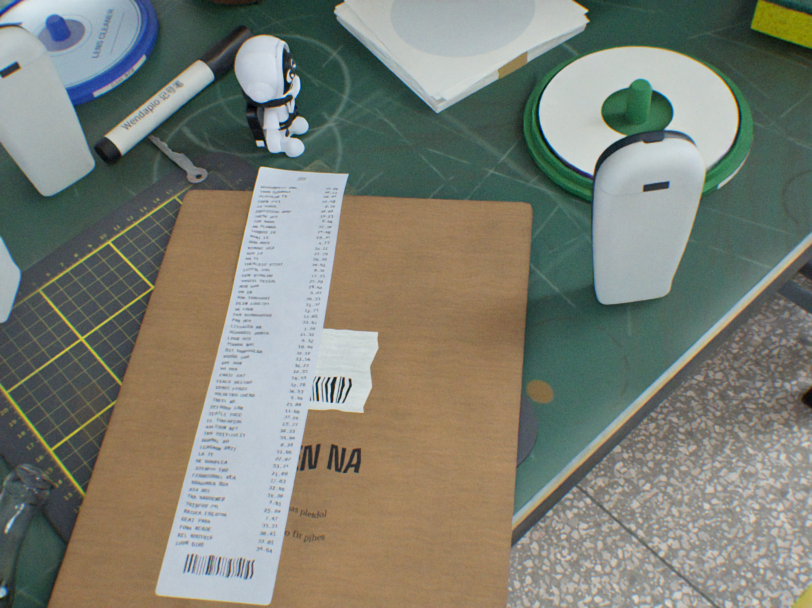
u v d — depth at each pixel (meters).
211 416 0.512
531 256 0.560
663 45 0.651
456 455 0.484
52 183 0.619
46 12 0.728
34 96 0.569
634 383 0.505
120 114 0.667
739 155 0.580
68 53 0.697
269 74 0.571
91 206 0.620
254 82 0.573
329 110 0.648
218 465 0.495
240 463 0.494
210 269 0.570
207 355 0.535
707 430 1.327
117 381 0.537
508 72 0.648
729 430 1.324
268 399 0.515
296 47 0.689
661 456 1.312
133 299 0.569
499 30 0.656
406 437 0.493
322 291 0.552
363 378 0.516
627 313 0.531
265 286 0.559
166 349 0.540
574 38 0.664
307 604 0.449
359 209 0.586
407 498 0.474
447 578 0.449
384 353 0.524
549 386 0.509
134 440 0.509
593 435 0.490
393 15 0.677
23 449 0.518
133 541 0.476
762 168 0.580
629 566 1.230
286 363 0.527
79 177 0.632
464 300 0.539
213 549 0.469
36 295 0.578
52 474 0.507
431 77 0.637
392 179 0.606
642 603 1.202
